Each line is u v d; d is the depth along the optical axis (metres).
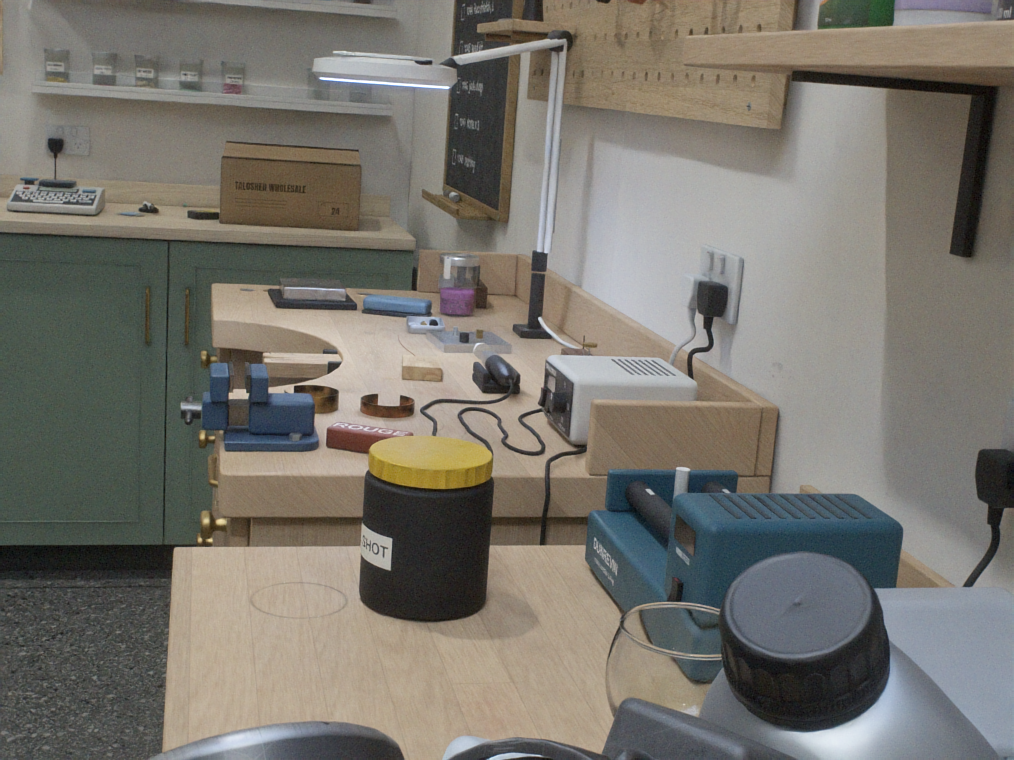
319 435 1.439
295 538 1.323
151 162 3.725
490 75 2.767
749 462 1.399
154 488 3.422
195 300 3.339
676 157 1.722
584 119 2.137
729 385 1.480
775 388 1.414
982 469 0.981
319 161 3.424
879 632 0.340
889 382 1.182
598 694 0.966
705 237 1.618
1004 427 0.998
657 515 1.118
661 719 0.281
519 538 1.374
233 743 0.184
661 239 1.771
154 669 2.969
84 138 3.665
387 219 3.808
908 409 1.150
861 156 1.241
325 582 1.138
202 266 3.325
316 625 1.049
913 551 1.137
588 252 2.099
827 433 1.296
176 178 3.749
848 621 0.339
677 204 1.715
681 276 1.695
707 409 1.375
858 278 1.242
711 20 1.523
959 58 0.733
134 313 3.315
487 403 1.625
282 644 1.010
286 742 0.185
